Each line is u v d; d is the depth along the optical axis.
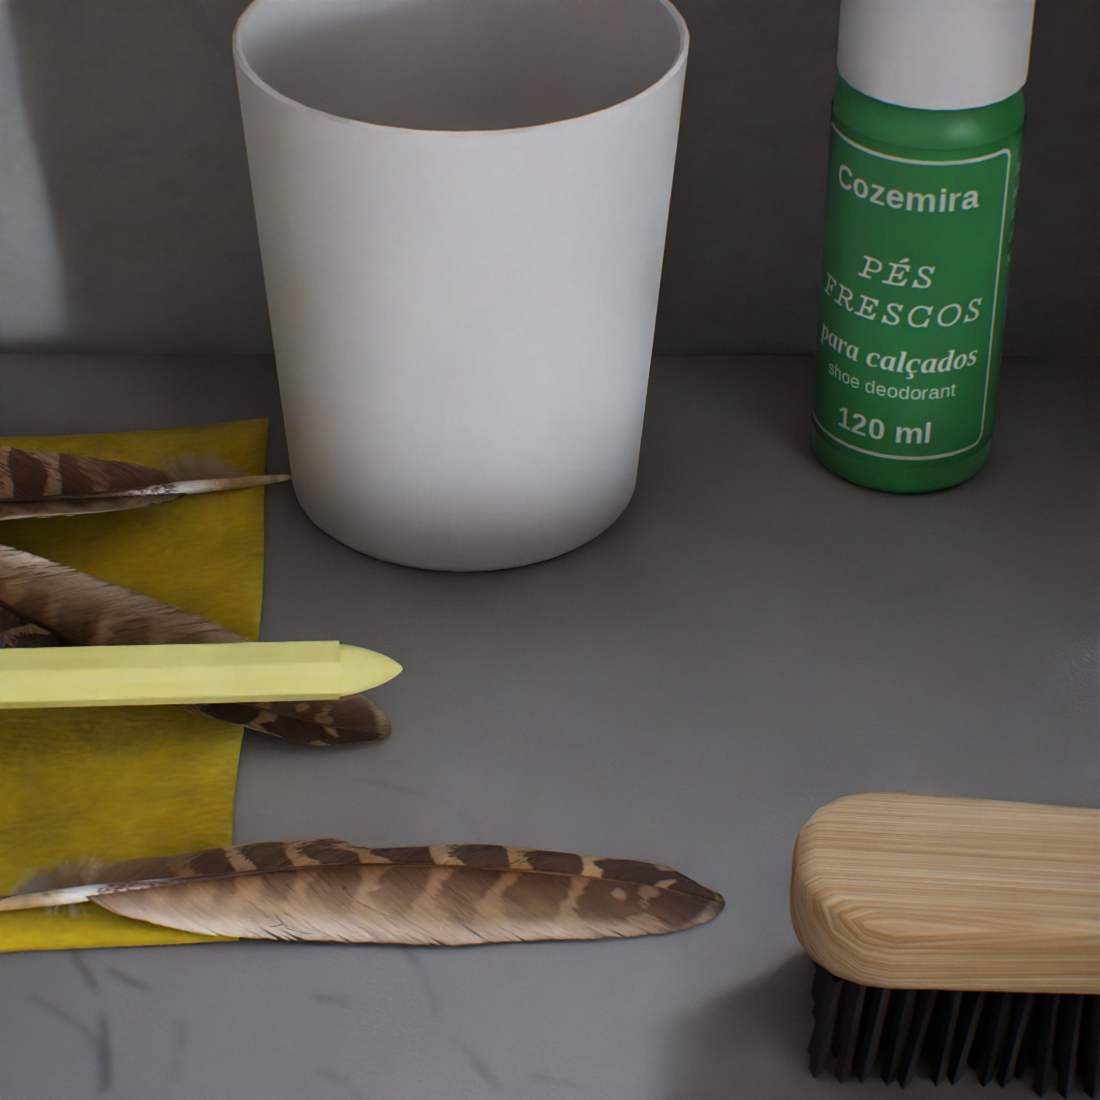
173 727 0.684
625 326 0.715
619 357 0.718
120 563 0.738
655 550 0.746
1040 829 0.593
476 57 0.759
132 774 0.670
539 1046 0.602
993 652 0.712
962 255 0.730
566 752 0.680
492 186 0.670
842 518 0.759
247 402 0.802
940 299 0.735
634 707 0.694
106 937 0.625
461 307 0.688
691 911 0.633
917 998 0.594
